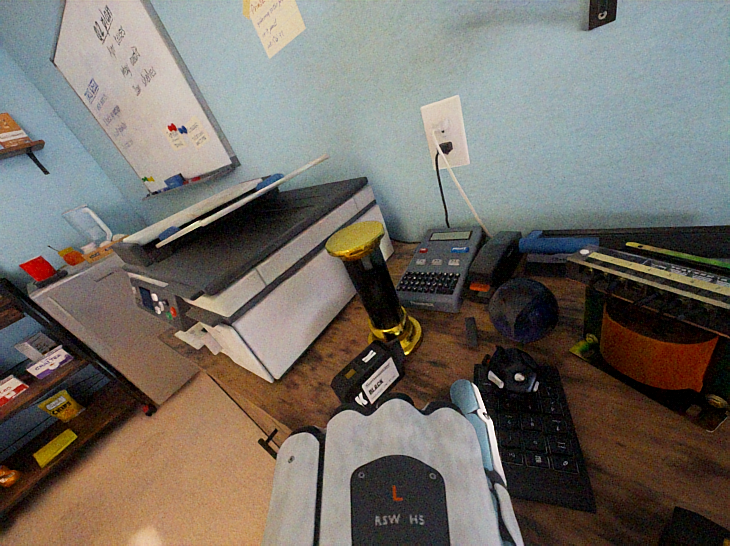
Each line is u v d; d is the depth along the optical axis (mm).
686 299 205
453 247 505
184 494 1135
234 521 991
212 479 1149
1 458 1489
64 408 1543
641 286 226
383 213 700
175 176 1088
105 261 1360
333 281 497
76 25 919
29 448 1481
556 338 342
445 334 404
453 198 575
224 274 354
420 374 363
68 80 1196
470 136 489
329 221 480
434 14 417
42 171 1529
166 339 674
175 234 435
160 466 1286
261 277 393
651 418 249
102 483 1314
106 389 1707
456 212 590
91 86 1114
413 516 80
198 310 412
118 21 793
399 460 96
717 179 361
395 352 347
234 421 1360
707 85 322
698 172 367
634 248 285
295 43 562
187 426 1433
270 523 86
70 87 1260
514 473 231
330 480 92
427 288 449
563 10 347
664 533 178
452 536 77
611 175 416
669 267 224
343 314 524
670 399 254
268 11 552
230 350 440
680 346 218
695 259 250
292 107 659
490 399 294
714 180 363
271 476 1079
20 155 1471
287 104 662
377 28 468
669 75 333
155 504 1141
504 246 429
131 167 1382
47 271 1291
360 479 91
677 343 221
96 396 1680
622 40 336
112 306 1390
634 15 321
